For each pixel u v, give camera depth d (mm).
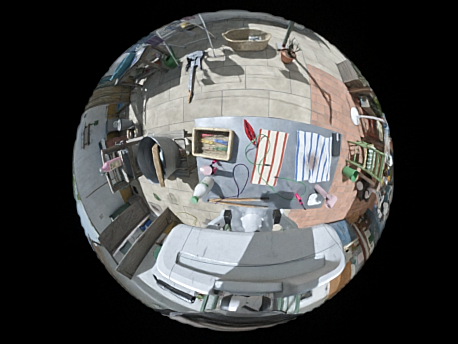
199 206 1832
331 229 67
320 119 976
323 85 751
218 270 60
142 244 1128
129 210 1697
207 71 973
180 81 1055
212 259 69
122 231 1255
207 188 507
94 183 836
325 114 927
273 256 66
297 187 536
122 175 665
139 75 768
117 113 1298
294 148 463
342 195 1277
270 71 871
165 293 516
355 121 747
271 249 73
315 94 857
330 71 561
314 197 533
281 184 545
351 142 857
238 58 846
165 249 73
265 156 503
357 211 1310
